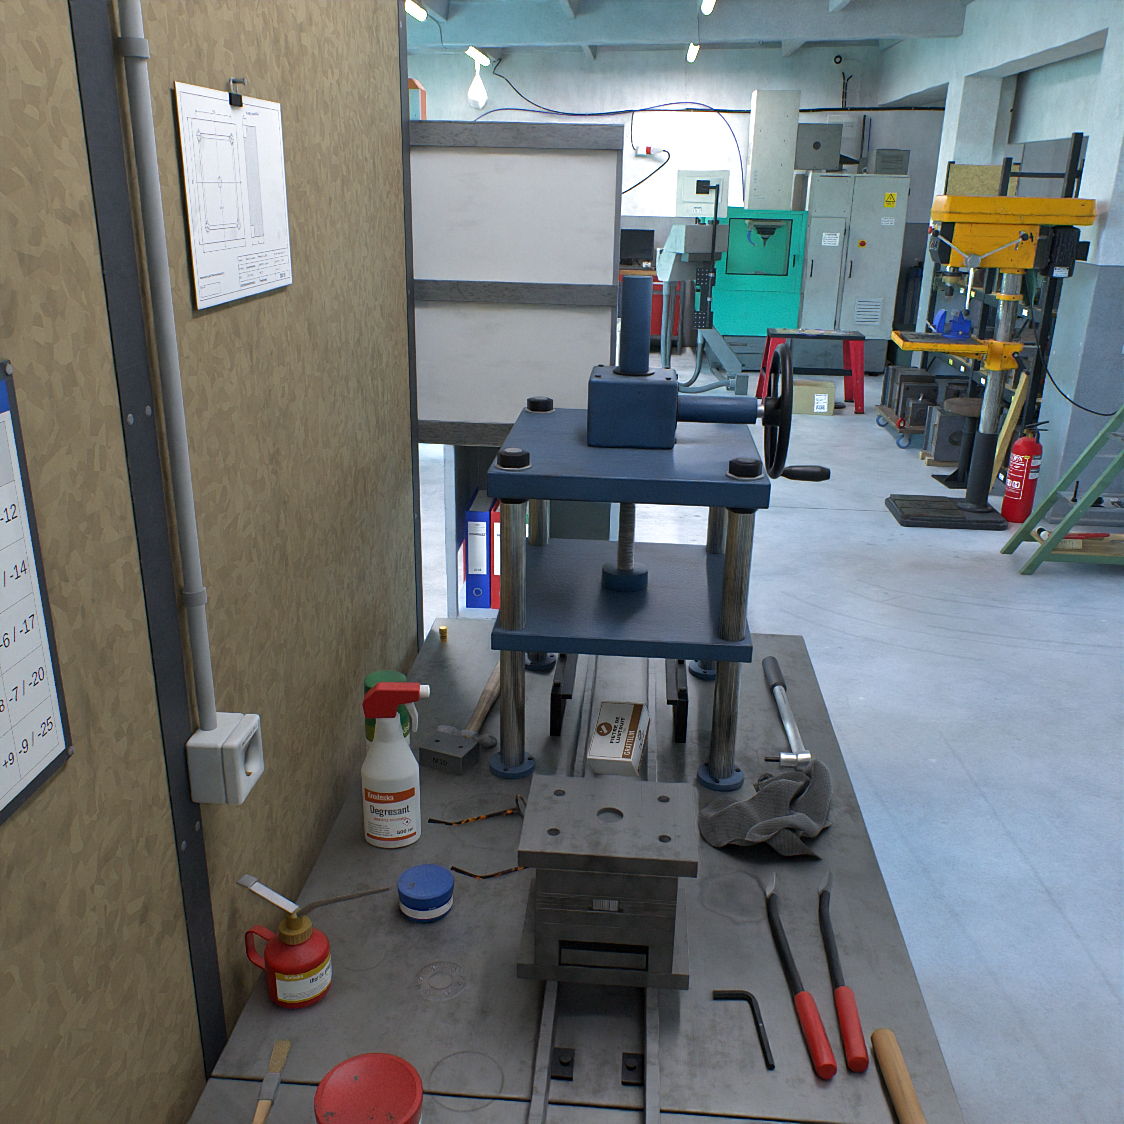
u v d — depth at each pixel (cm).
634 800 123.6
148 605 98.7
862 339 828.2
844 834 156.7
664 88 1071.2
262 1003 122.3
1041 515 515.9
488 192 199.6
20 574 77.1
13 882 79.1
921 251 1107.0
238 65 114.7
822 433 770.3
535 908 116.5
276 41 125.8
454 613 322.1
